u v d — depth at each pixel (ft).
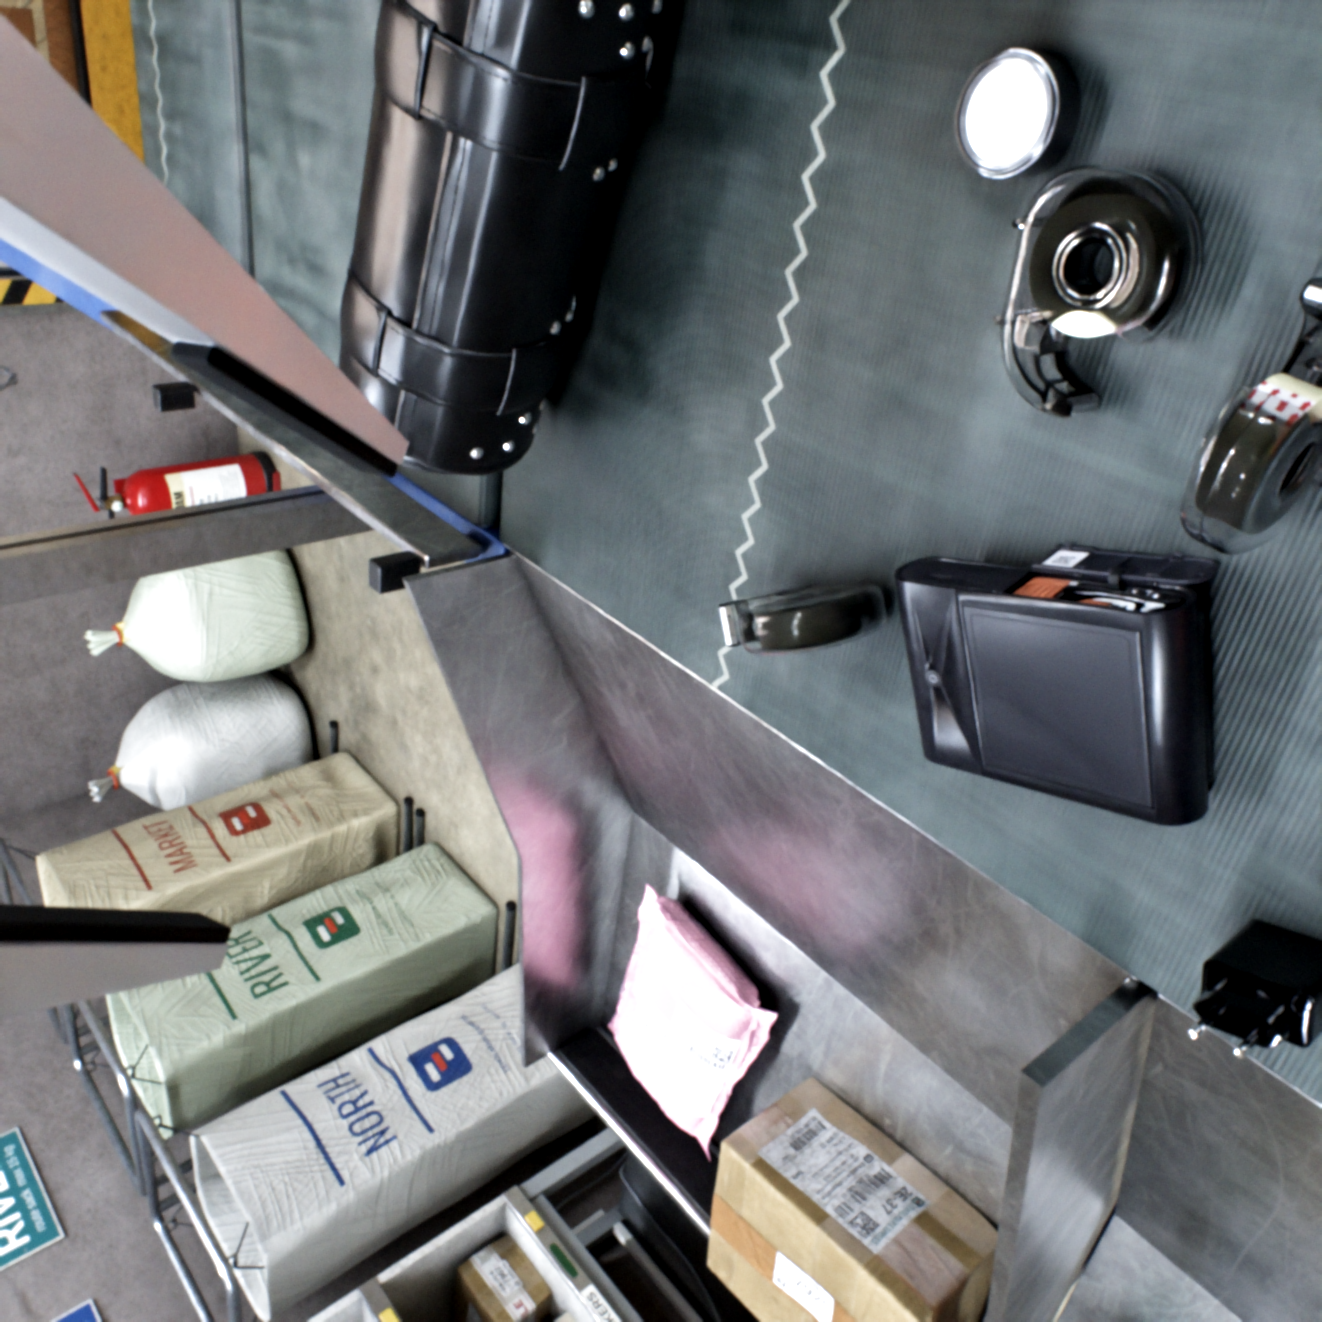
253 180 3.488
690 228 2.156
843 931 2.901
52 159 0.311
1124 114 1.509
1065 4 1.531
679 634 2.483
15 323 9.232
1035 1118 1.727
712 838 3.284
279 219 3.422
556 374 2.369
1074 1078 1.765
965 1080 2.935
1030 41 1.579
